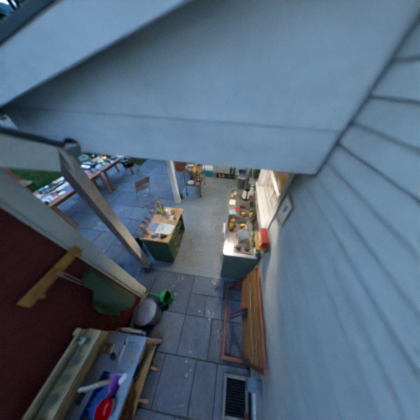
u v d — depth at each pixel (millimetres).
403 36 490
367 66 549
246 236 2057
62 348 1092
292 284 1036
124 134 877
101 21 494
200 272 2669
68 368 1045
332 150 787
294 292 997
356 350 528
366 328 502
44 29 527
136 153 961
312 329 776
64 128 902
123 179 4816
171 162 3153
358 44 515
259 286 1628
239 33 533
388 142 509
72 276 1101
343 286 621
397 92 494
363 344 510
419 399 362
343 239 643
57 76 706
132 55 615
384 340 449
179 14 520
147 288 2441
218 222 3582
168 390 1670
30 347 894
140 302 1950
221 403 1618
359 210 586
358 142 627
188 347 1937
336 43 520
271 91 639
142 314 1842
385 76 545
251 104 682
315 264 816
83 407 1132
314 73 581
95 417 1065
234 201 2820
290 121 710
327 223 761
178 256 2884
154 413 1555
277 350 1144
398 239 447
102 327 1470
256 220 2353
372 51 522
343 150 712
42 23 516
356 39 507
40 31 532
